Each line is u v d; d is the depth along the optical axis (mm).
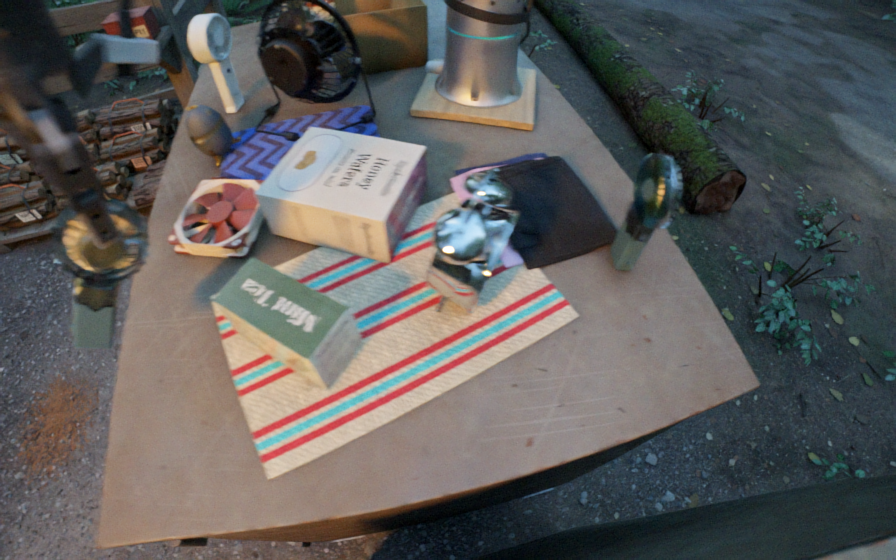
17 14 163
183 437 371
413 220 533
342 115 674
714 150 1747
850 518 212
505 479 359
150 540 312
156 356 422
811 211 1851
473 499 636
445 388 407
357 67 581
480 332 442
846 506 235
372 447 375
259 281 388
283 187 462
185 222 508
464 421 390
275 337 353
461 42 592
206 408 391
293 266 491
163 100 2037
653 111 2035
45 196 1669
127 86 2772
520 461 368
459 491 353
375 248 474
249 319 363
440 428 386
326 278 481
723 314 1554
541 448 374
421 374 415
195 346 431
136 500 331
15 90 173
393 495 350
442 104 670
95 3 1619
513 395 405
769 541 230
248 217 511
